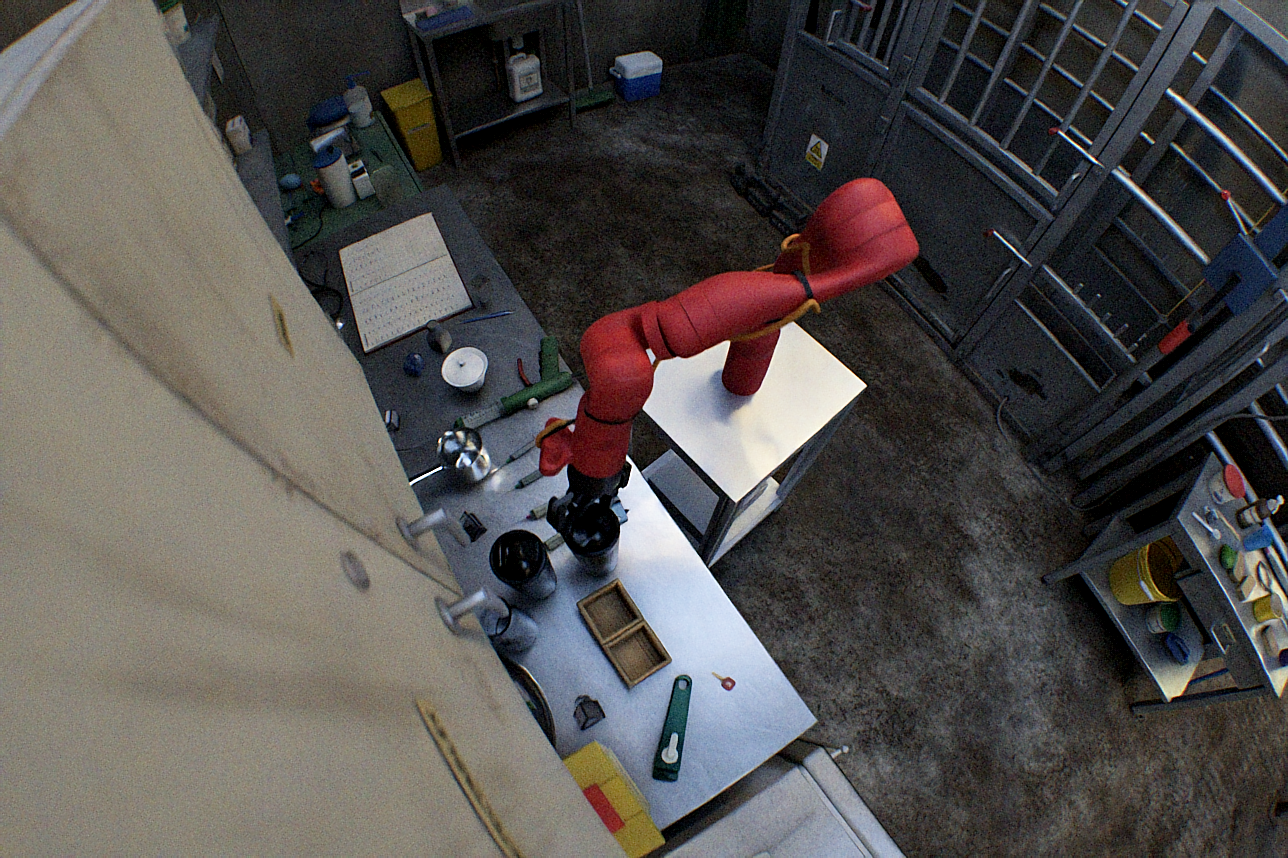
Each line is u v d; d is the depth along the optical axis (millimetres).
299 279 557
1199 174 1533
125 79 180
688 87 3340
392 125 2717
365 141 1692
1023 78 2130
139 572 113
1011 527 2066
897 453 2184
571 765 669
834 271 560
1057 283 1747
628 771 853
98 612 88
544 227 2623
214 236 300
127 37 182
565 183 2787
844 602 1900
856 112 2129
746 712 911
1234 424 1874
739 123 3162
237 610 159
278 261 484
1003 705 1740
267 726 137
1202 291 1875
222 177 363
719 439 1172
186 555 143
